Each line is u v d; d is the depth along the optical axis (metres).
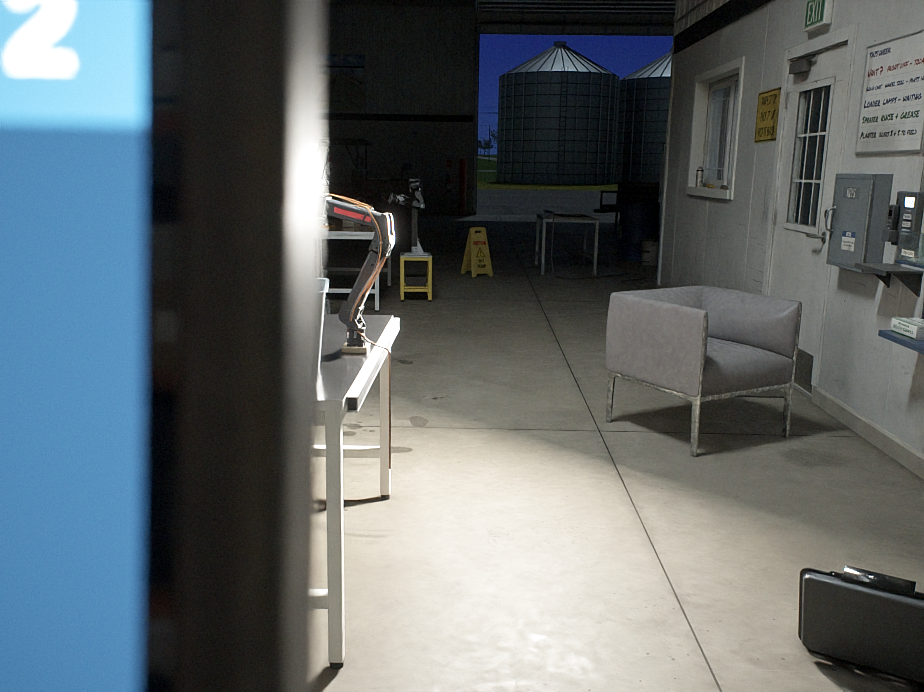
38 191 0.157
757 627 2.694
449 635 2.613
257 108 0.158
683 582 2.972
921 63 4.128
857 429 4.689
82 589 0.159
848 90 4.912
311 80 0.181
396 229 17.038
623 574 3.021
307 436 0.184
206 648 0.160
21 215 0.157
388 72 24.062
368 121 24.342
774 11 6.207
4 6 0.156
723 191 7.239
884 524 3.497
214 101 0.157
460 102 24.195
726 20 7.313
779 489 3.851
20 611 0.159
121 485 0.158
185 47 0.157
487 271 11.039
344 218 2.757
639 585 2.944
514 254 13.865
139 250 0.157
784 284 5.884
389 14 23.758
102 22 0.156
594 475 3.980
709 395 4.240
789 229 5.815
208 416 0.159
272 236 0.160
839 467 4.152
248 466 0.159
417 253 8.910
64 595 0.159
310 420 0.187
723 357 4.325
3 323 0.157
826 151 5.228
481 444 4.394
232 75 0.157
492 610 2.762
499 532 3.346
